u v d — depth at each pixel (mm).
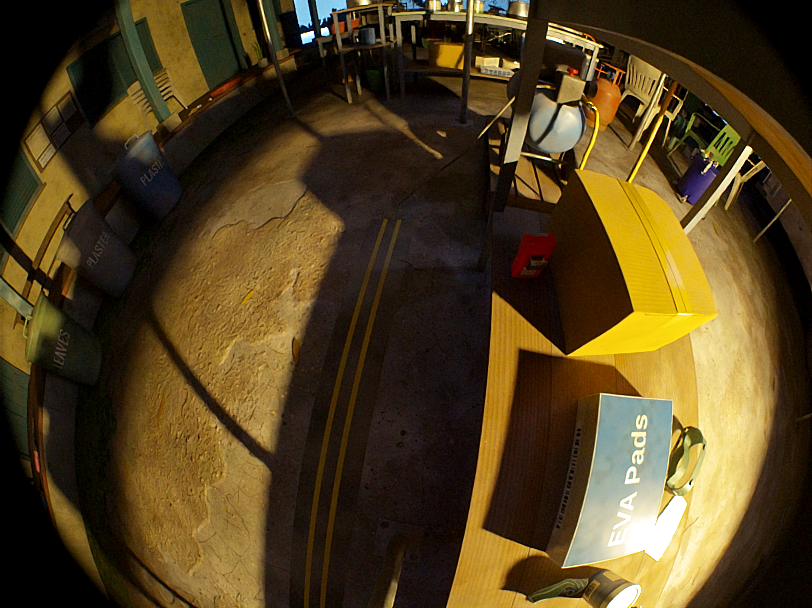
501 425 377
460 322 764
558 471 332
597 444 289
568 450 348
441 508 524
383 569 311
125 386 602
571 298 419
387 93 1548
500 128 1080
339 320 768
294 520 483
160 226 1105
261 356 715
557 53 467
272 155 1298
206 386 656
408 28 4110
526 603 202
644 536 189
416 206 992
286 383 679
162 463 485
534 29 207
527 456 350
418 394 670
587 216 355
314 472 557
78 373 413
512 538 282
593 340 343
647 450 269
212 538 389
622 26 54
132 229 1073
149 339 726
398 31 1071
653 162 1367
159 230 1085
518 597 213
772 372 499
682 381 376
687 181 1023
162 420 570
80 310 601
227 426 601
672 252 294
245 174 1225
